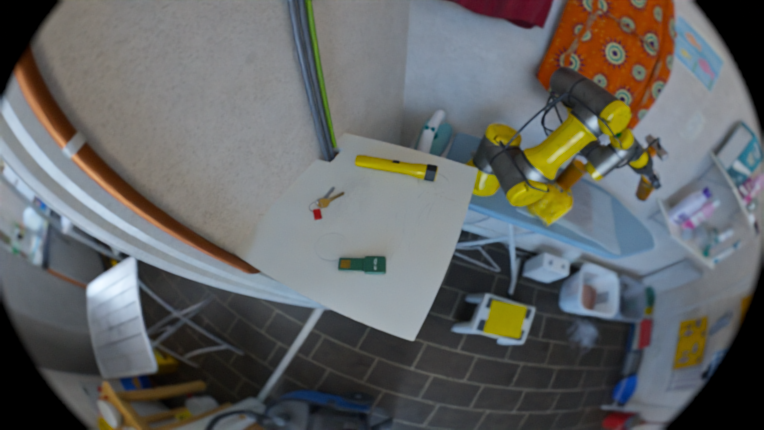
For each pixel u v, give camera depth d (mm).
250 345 943
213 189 249
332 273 309
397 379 854
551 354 821
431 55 605
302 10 192
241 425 416
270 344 964
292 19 194
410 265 316
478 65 566
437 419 653
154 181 161
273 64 239
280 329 1032
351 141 500
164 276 1157
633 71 236
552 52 369
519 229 1194
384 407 733
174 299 1056
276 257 323
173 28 93
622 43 196
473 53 535
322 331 1041
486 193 552
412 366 904
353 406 624
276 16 186
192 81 153
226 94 203
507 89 590
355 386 826
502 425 541
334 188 408
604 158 318
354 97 483
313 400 623
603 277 949
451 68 619
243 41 176
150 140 141
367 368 902
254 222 355
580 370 670
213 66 165
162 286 1102
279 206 386
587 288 1032
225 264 292
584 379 605
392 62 568
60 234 544
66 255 509
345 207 384
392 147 484
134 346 314
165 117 146
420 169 398
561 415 454
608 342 736
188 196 213
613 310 730
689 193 310
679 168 313
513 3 279
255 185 325
